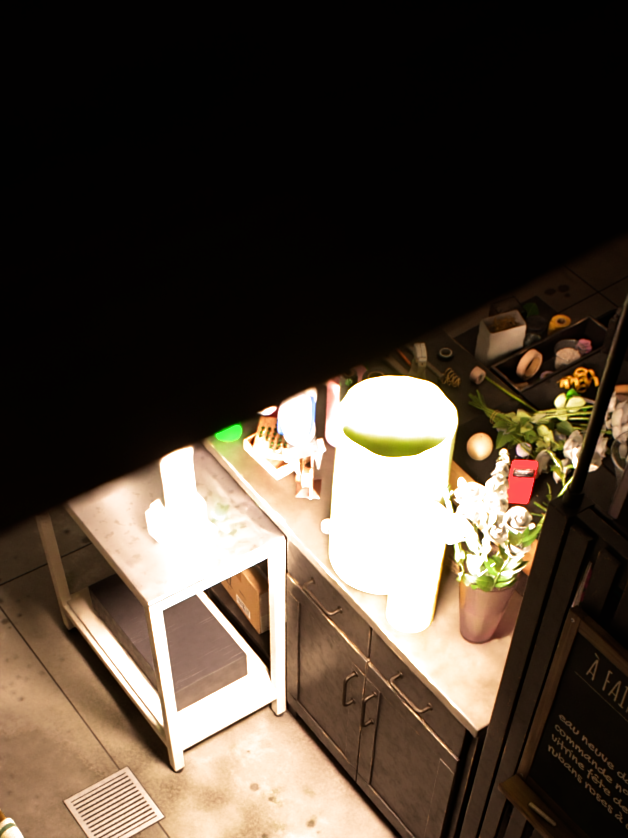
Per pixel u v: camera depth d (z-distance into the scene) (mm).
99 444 192
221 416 204
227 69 161
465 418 3082
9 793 3472
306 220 186
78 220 163
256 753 3560
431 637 2680
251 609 3571
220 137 167
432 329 223
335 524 2677
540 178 212
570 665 2049
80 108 153
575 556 1917
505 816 2883
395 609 2646
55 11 144
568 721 2142
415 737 2892
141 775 3512
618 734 2031
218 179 171
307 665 3272
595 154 216
